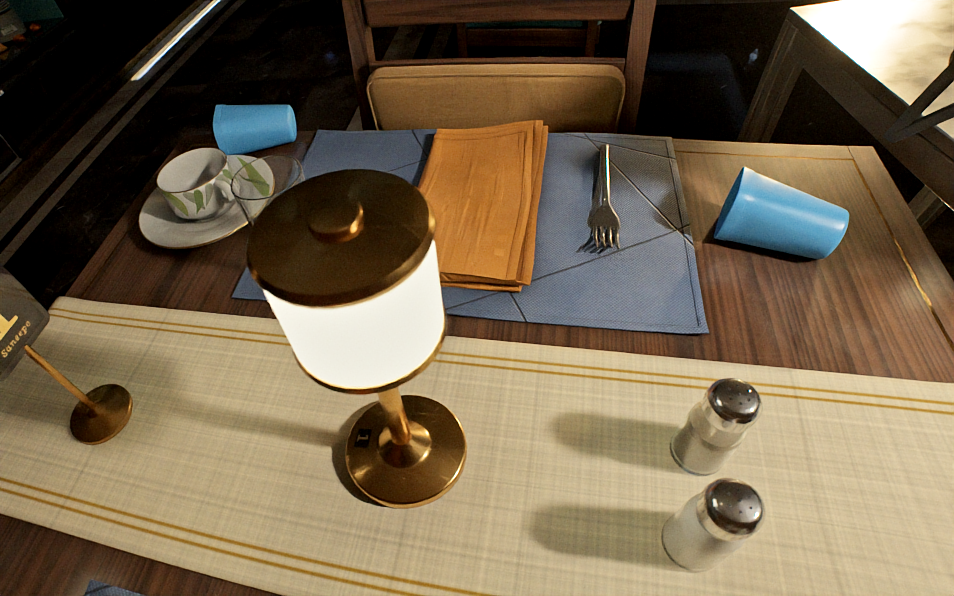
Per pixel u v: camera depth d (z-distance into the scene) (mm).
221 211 632
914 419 369
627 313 466
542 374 444
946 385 380
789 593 316
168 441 456
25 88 2206
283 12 3016
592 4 639
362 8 712
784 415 387
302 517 399
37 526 423
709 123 1808
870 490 345
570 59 681
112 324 554
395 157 657
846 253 473
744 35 2161
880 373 396
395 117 780
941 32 666
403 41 2520
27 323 393
